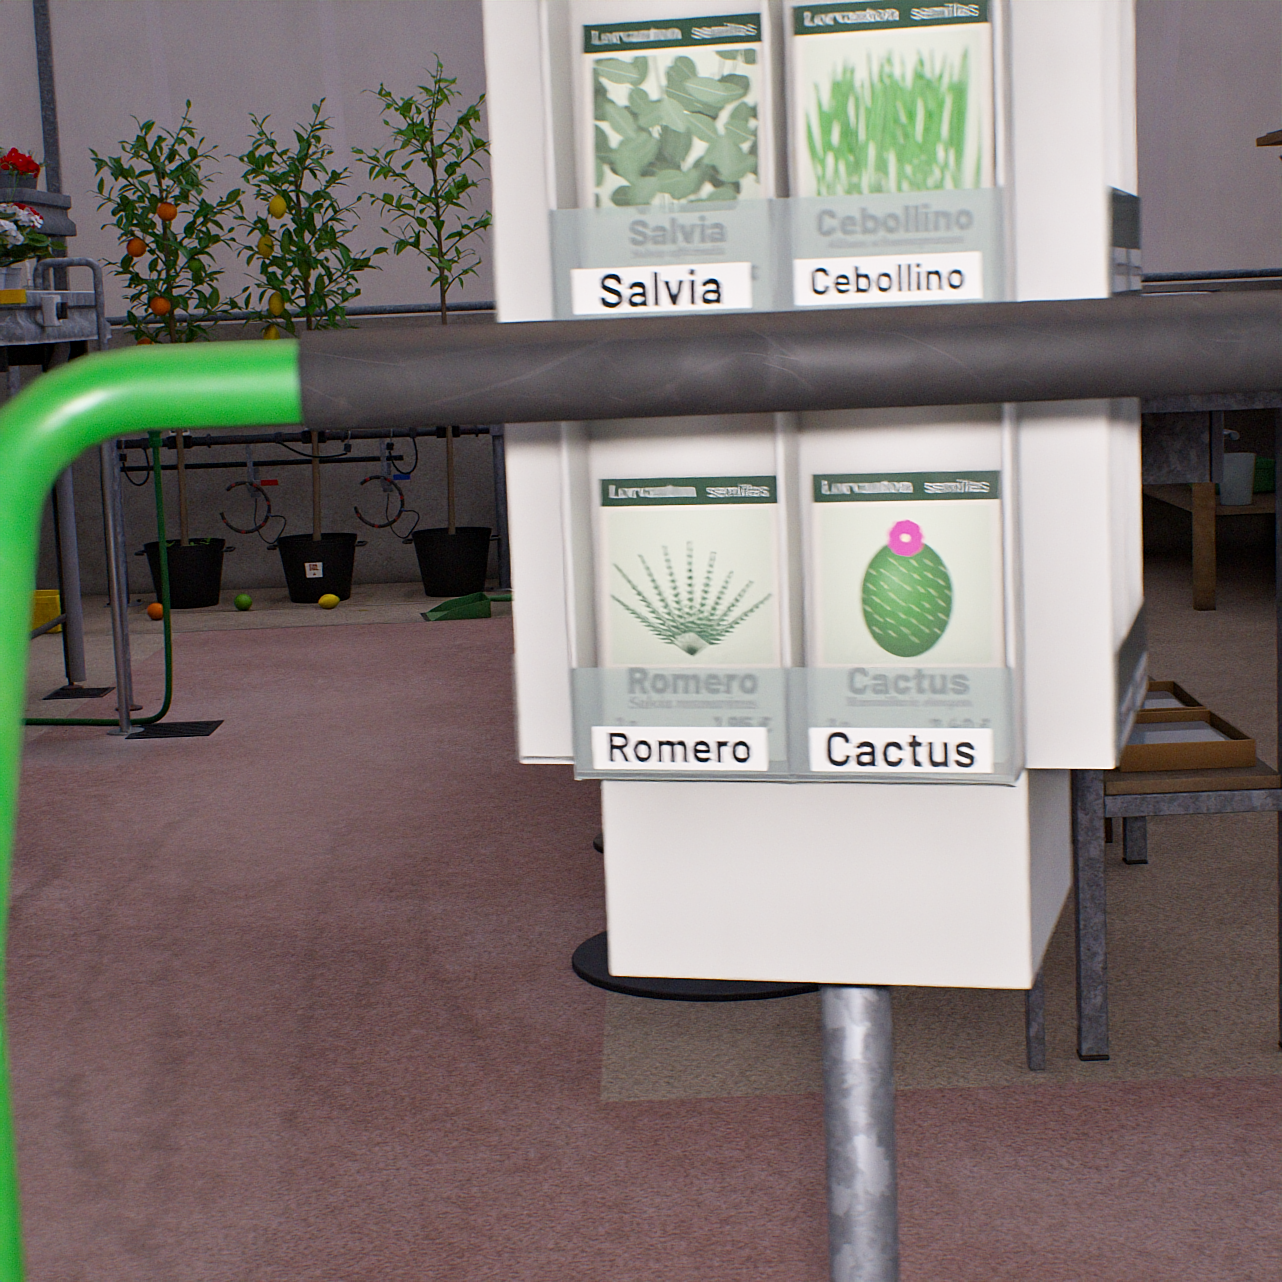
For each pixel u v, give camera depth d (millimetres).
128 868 4467
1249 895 3933
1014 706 938
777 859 1006
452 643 7249
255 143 8175
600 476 1002
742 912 1014
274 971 3723
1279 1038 3162
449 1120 3009
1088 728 966
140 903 4193
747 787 1005
